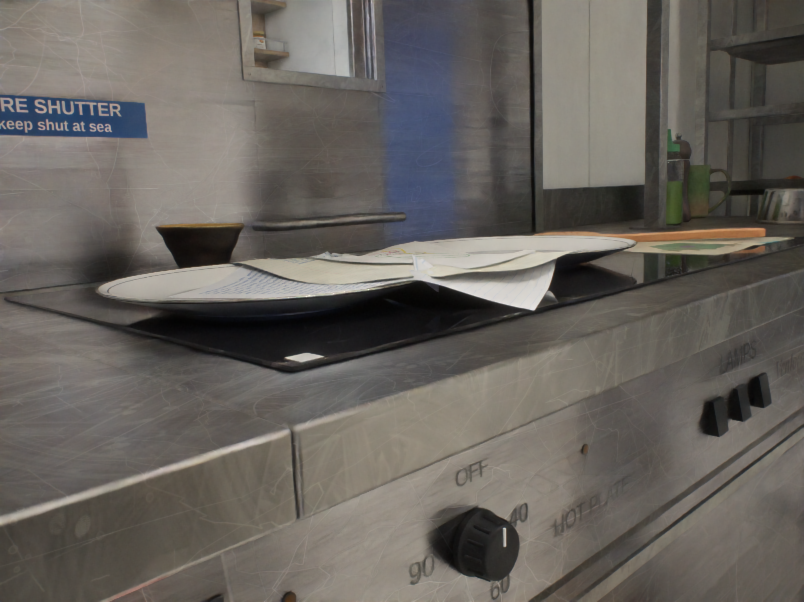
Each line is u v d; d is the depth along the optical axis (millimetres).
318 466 292
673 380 543
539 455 425
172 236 732
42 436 282
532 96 1356
